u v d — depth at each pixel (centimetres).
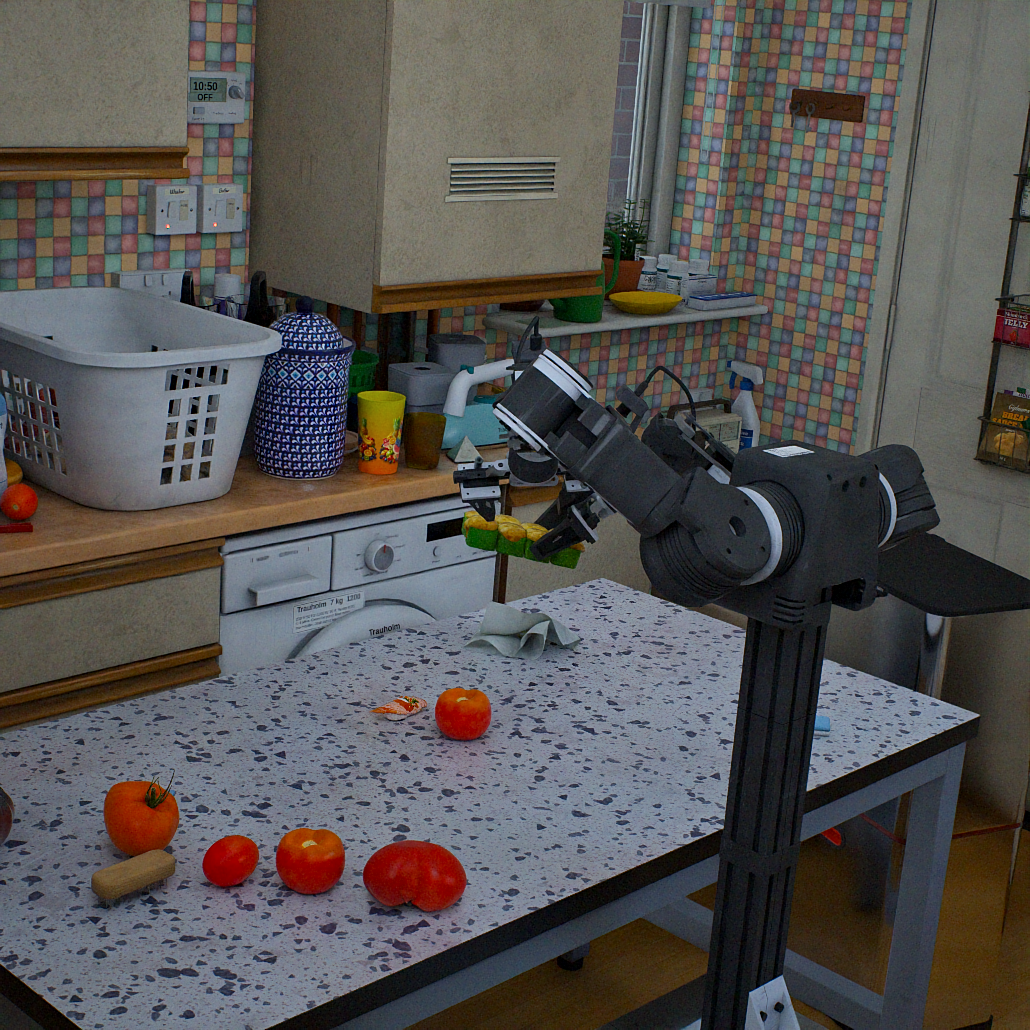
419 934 185.2
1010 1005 318.3
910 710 256.4
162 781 215.9
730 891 193.9
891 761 240.9
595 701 251.0
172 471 263.6
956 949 297.3
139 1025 165.5
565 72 322.0
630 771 228.8
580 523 201.4
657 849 208.0
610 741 237.7
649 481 167.1
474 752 231.0
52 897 187.1
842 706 256.0
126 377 251.9
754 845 191.3
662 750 236.0
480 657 264.4
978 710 283.7
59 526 253.0
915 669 279.9
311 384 280.0
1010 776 291.2
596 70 327.4
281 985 173.9
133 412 254.9
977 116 379.7
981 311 385.8
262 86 318.8
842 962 302.1
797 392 423.9
